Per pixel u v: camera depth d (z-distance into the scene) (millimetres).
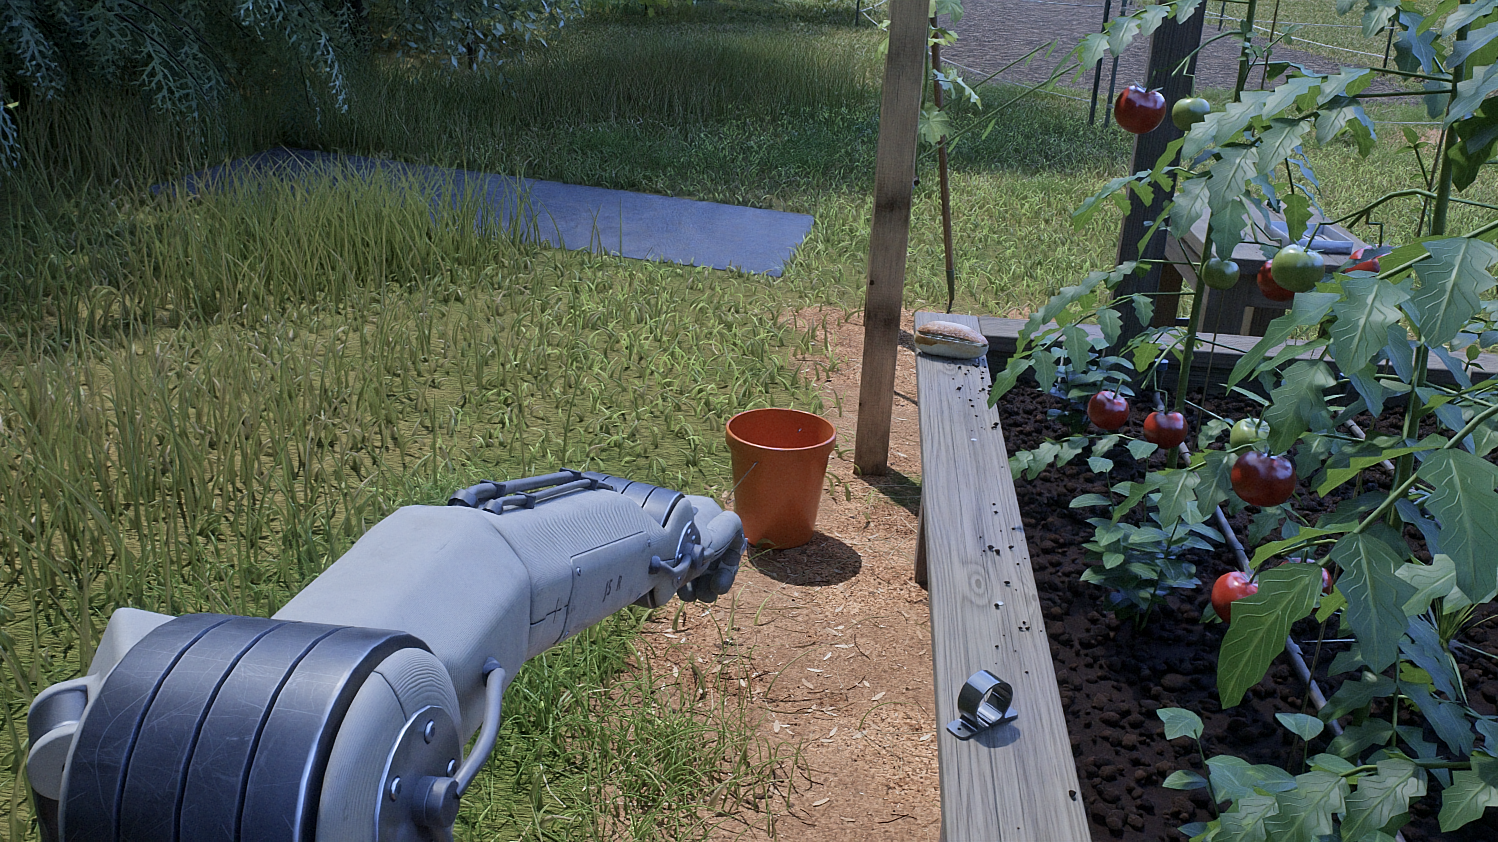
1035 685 1481
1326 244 3012
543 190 6675
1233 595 1462
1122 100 1793
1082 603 1863
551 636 571
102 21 6569
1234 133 1330
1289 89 1222
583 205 6386
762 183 7068
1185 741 1531
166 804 371
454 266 5003
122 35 7010
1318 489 753
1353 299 753
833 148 8042
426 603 467
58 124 6663
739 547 986
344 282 4844
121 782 376
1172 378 2742
